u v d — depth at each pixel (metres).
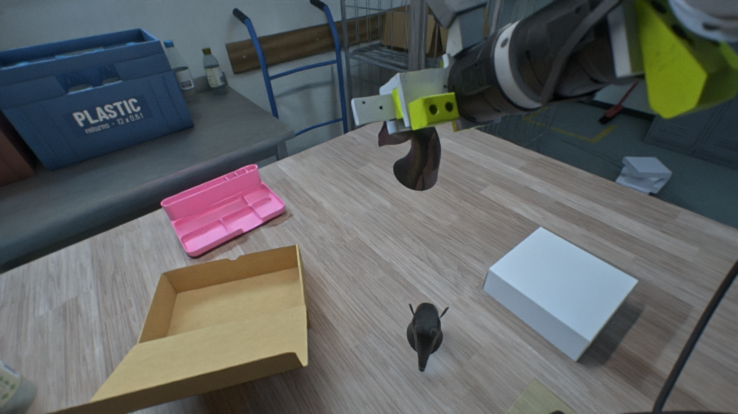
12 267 1.230
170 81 0.971
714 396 0.404
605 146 2.471
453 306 0.527
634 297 0.520
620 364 0.441
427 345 0.408
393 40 1.447
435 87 0.254
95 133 0.916
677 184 2.061
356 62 1.775
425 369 0.452
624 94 2.818
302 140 1.791
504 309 0.517
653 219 0.655
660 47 0.141
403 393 0.429
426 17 0.969
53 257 0.670
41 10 0.979
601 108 2.994
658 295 0.520
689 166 2.206
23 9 0.956
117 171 0.876
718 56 0.140
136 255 0.660
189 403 0.435
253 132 1.017
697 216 0.654
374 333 0.498
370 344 0.485
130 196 0.812
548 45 0.176
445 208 0.720
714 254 0.577
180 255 0.653
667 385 0.240
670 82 0.141
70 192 0.808
